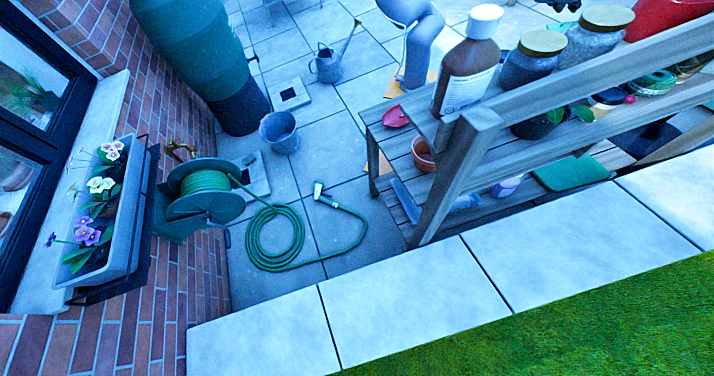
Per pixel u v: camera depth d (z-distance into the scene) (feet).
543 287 2.756
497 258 3.009
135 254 2.344
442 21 3.242
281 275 4.965
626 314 3.624
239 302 4.900
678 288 3.603
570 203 3.113
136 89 4.639
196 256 4.452
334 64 7.187
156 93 5.297
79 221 2.073
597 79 1.551
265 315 3.351
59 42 3.871
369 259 4.694
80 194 2.580
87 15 4.096
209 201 3.598
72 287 2.243
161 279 3.463
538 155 1.973
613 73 1.545
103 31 4.346
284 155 6.622
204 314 4.058
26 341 1.921
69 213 2.710
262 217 5.732
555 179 3.714
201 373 3.185
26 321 1.964
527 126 2.452
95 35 4.098
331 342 2.999
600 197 3.064
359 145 6.154
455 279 3.007
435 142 1.696
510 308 2.757
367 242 4.869
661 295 3.619
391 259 3.310
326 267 4.822
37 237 2.756
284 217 5.637
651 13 1.614
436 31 3.202
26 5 3.404
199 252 4.588
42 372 1.941
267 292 4.862
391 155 2.927
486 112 1.388
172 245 3.950
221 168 4.039
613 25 1.479
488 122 1.352
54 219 2.722
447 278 3.034
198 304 4.010
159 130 4.860
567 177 3.686
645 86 2.437
